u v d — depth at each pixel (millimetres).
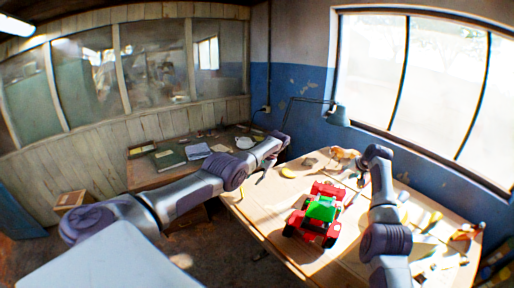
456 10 261
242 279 1061
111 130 1288
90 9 742
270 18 1238
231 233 1484
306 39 1080
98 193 1428
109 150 1348
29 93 721
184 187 326
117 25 890
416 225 531
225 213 1708
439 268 314
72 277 67
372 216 324
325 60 1044
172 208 287
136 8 877
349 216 648
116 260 99
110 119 1268
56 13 528
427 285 273
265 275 1094
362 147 1057
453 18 318
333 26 899
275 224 638
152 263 105
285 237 580
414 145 796
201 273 1089
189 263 1165
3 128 614
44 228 1066
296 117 1475
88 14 681
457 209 557
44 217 1060
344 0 704
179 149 1456
